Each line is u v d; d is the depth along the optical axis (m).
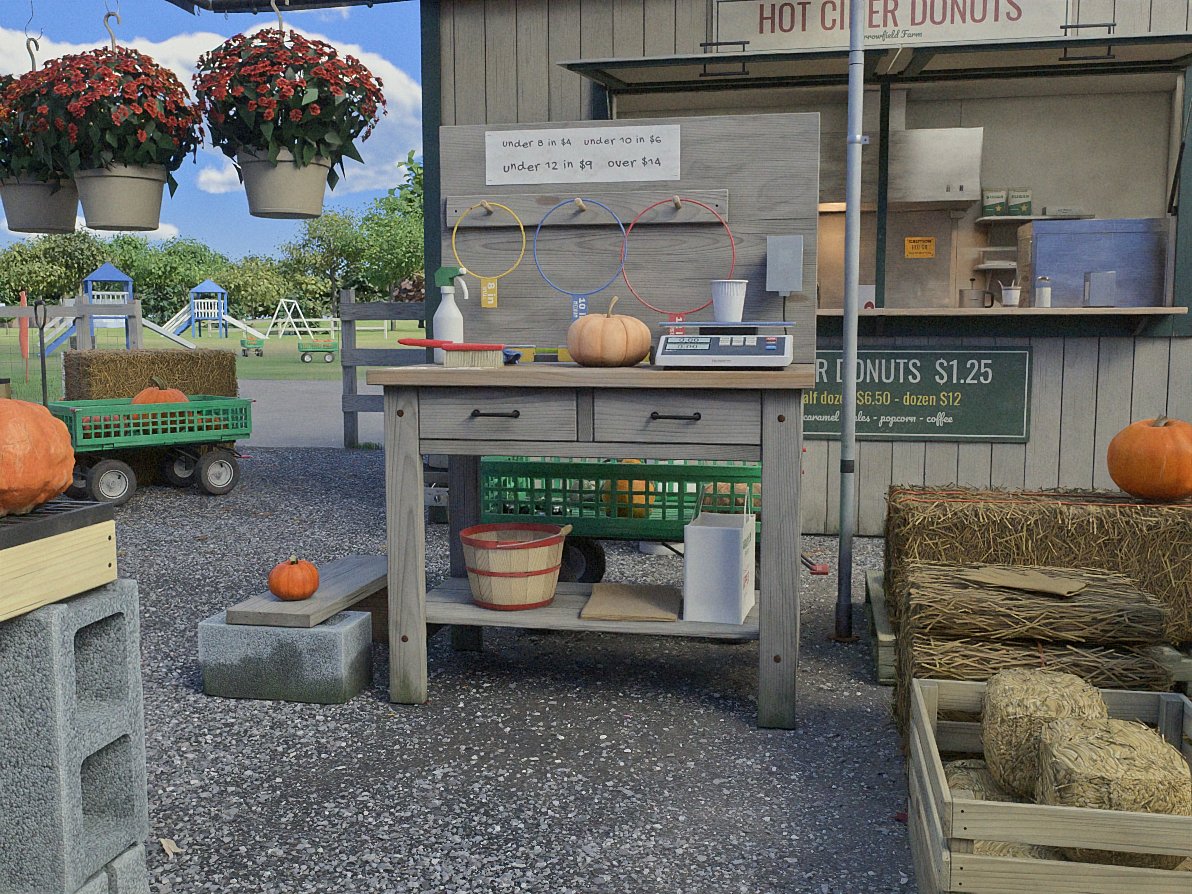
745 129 3.100
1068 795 1.612
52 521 1.495
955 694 2.094
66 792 1.497
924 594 2.245
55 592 1.501
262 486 6.835
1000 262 7.626
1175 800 1.571
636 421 2.691
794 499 2.637
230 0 5.353
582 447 2.726
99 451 6.006
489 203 3.206
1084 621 2.124
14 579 1.423
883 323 4.865
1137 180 7.591
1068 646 2.111
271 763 2.502
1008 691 1.887
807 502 5.161
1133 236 4.951
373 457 8.347
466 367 2.858
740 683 3.054
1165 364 4.809
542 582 2.949
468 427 2.773
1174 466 2.958
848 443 3.409
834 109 7.917
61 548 1.511
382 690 3.003
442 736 2.665
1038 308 4.676
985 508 3.041
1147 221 4.928
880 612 3.301
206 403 6.297
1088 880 1.544
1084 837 1.539
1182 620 2.916
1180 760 1.611
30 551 1.451
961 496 3.210
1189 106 4.668
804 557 3.645
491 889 1.940
